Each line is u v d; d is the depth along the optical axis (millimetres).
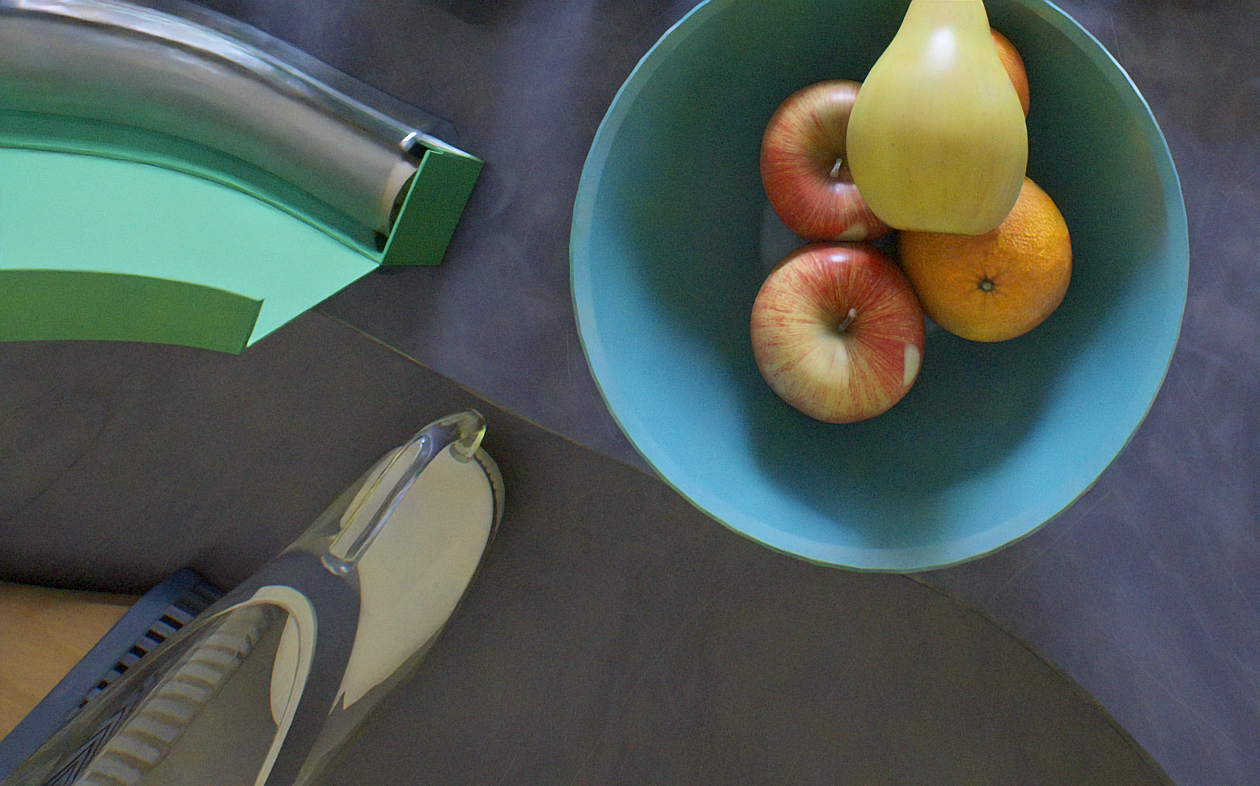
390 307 349
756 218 354
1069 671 303
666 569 391
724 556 394
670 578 390
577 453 413
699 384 295
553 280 356
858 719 374
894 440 297
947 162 236
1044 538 315
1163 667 305
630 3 406
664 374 285
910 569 235
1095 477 245
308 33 399
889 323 273
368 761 379
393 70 392
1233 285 354
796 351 266
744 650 380
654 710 375
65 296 239
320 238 298
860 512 260
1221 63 395
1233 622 310
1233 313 349
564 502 402
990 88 248
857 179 261
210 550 404
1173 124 384
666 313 306
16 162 309
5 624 398
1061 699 379
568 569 391
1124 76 297
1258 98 388
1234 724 304
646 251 309
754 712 374
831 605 386
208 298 234
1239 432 330
